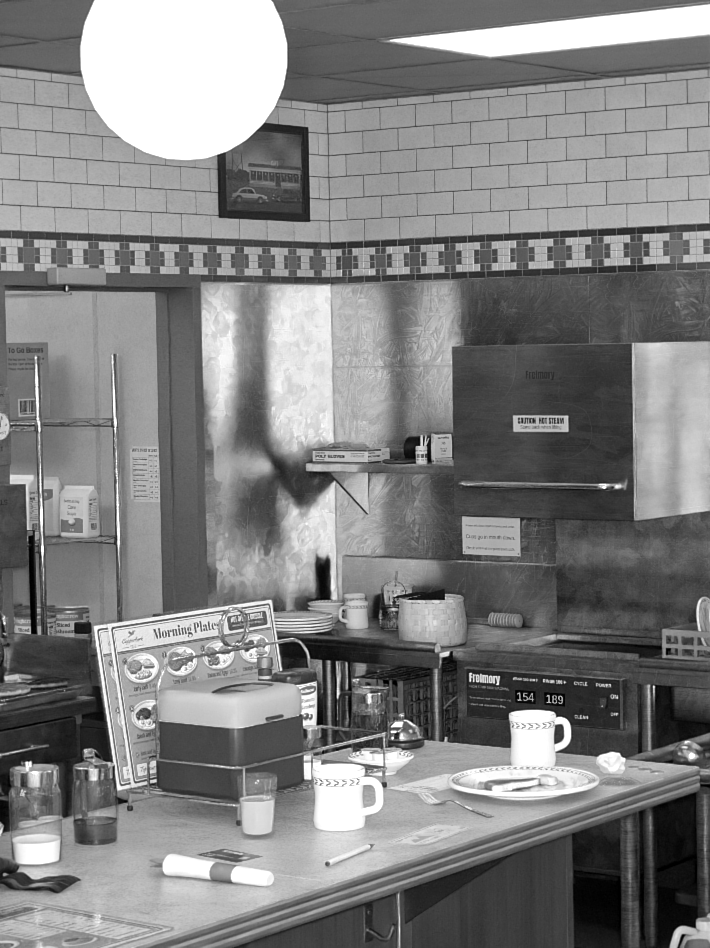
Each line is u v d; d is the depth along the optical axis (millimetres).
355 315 8792
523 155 8336
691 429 7619
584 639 8100
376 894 3474
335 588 8899
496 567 8430
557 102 8245
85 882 3432
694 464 7639
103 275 7777
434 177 8560
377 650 7853
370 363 8764
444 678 8151
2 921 3197
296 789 3924
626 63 7734
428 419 8627
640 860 7395
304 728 3977
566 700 7492
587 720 7451
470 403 7668
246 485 8469
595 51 7389
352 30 6786
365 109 8718
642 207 8073
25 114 7553
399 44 7092
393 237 8675
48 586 9763
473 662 7713
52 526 9518
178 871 3439
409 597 8027
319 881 3408
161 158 8078
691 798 7654
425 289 8605
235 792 3822
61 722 6634
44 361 9493
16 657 7454
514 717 4285
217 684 3962
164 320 8276
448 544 8605
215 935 3181
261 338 8525
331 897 3387
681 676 7199
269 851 3618
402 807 3942
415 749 4505
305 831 3762
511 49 7309
